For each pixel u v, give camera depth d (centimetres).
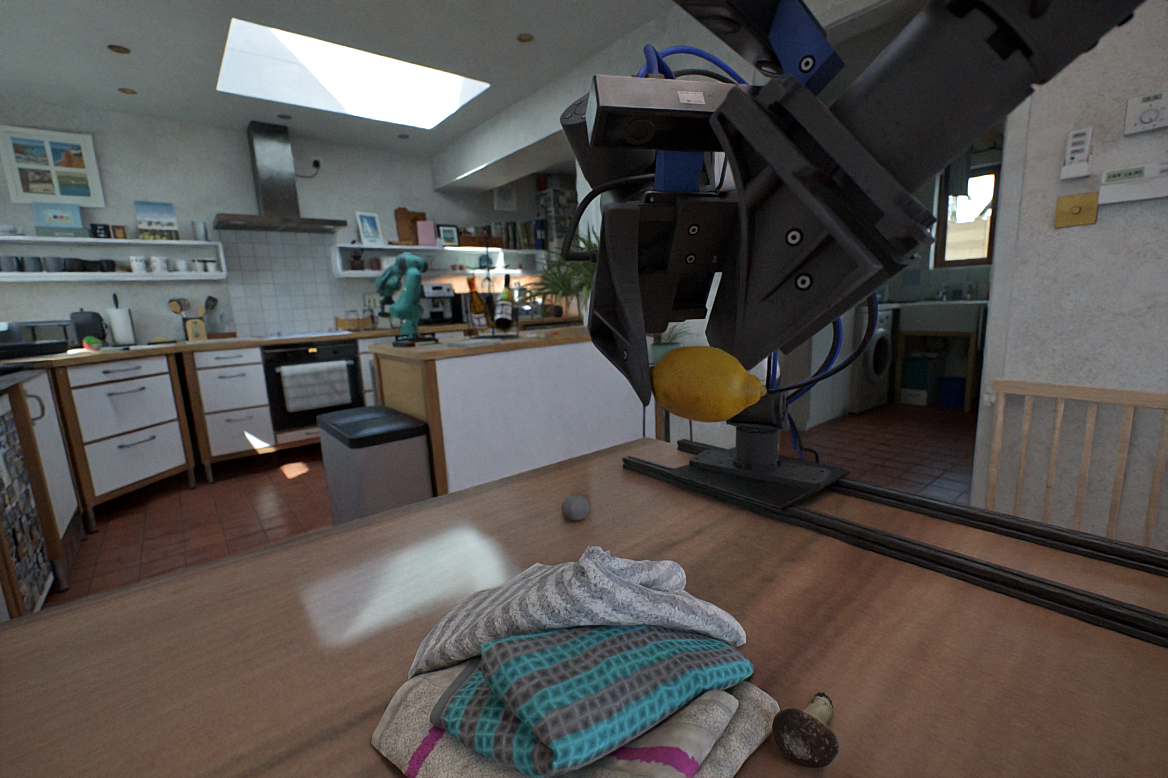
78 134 314.5
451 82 348.7
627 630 36.4
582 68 289.5
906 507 68.3
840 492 75.2
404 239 444.0
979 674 39.3
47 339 289.7
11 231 293.5
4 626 51.4
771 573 54.6
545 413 230.3
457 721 32.1
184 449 313.2
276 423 346.7
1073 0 17.6
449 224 474.5
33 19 224.0
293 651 45.6
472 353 201.7
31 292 311.3
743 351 26.2
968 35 19.1
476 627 38.7
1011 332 159.5
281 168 365.3
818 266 23.0
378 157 429.0
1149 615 42.4
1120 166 136.7
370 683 41.3
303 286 403.3
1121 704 35.9
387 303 391.2
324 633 47.9
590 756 28.0
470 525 69.9
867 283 27.9
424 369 191.9
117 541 249.0
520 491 81.7
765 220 24.0
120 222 333.1
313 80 332.7
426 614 50.2
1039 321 154.0
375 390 362.7
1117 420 144.2
